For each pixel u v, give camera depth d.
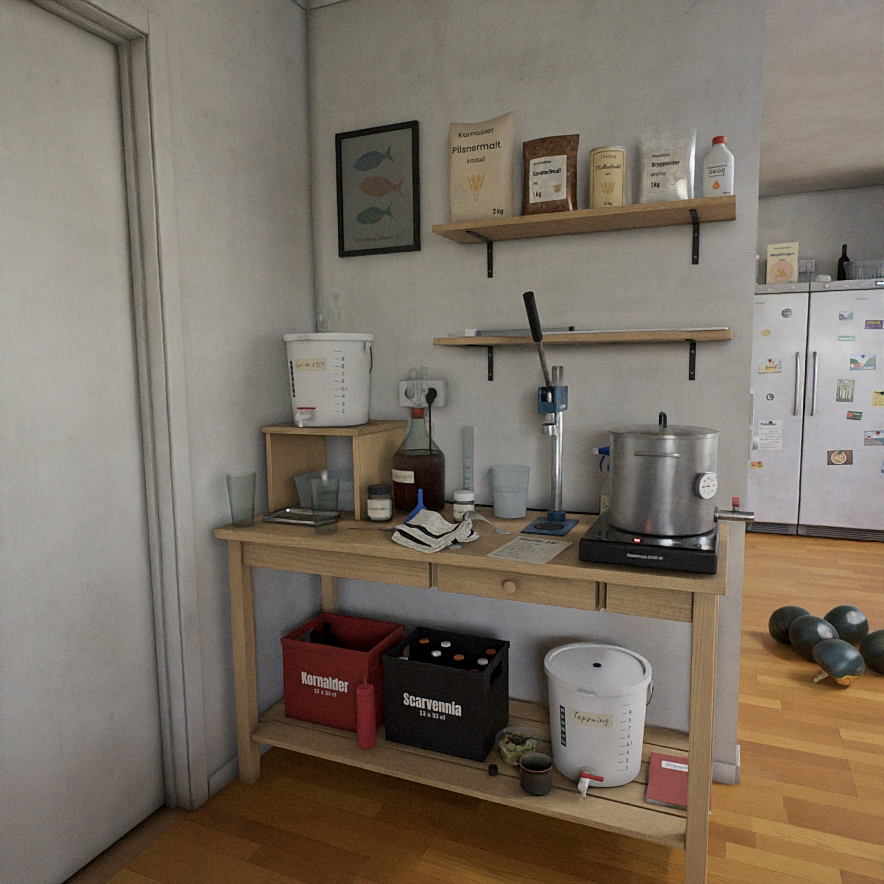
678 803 1.641
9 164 1.446
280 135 2.165
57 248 1.554
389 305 2.264
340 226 2.284
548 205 1.914
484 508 2.140
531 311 1.623
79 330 1.613
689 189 1.781
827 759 2.105
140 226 1.730
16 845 1.512
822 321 4.526
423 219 2.182
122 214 1.715
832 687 2.566
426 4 2.100
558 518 1.917
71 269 1.589
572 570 1.518
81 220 1.608
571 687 1.700
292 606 2.312
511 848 1.736
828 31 2.572
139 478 1.792
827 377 4.551
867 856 1.692
